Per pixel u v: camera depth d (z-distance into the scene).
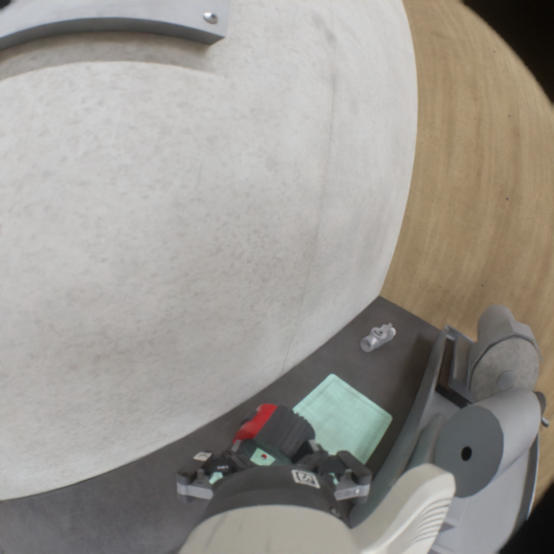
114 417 0.170
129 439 0.195
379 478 0.174
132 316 0.144
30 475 0.117
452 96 0.236
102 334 0.134
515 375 0.119
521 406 0.061
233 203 0.157
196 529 0.057
